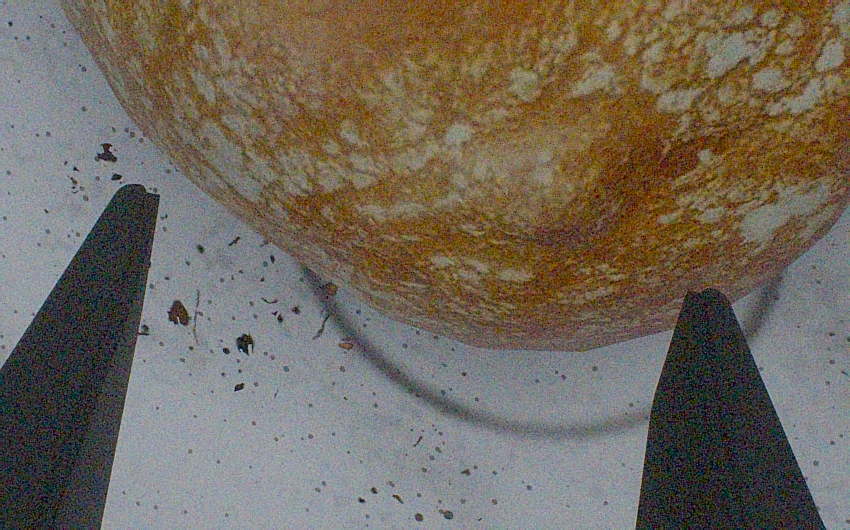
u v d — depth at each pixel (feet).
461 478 1.001
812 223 0.787
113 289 0.513
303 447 1.024
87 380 0.486
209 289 1.012
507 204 0.734
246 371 1.020
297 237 0.796
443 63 0.709
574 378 0.965
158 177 1.001
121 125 0.998
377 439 1.009
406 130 0.727
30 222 1.032
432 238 0.756
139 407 1.047
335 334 0.998
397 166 0.737
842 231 0.902
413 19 0.704
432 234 0.754
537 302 0.776
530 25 0.700
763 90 0.735
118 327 0.505
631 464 0.970
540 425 0.979
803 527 0.490
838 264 0.908
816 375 0.927
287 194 0.766
